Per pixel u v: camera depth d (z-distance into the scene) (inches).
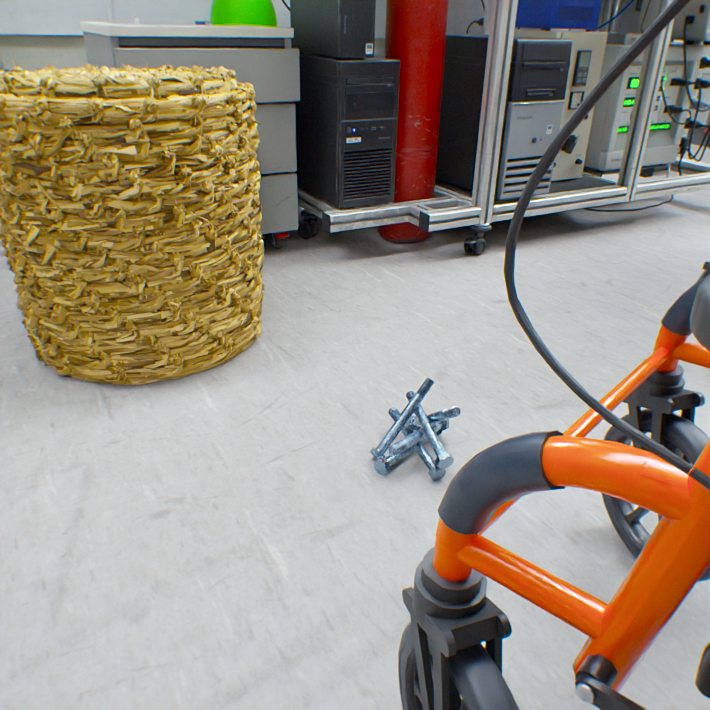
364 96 61.55
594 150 83.97
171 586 28.94
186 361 44.84
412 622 18.63
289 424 40.61
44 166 37.28
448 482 35.88
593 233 78.98
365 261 68.05
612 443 13.04
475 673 16.78
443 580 17.20
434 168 71.04
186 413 41.46
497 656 17.63
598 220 84.24
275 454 37.81
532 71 63.87
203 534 31.87
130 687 24.57
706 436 26.89
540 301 59.40
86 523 32.37
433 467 35.60
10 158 37.62
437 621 17.12
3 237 43.28
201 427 40.10
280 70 60.09
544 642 26.77
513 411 42.56
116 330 42.15
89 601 28.10
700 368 48.49
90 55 64.23
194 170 39.68
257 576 29.57
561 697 24.61
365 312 56.29
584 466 13.01
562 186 77.36
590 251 72.73
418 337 52.11
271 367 47.12
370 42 59.58
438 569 17.31
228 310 45.39
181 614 27.60
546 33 70.85
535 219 83.98
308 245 72.36
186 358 44.63
